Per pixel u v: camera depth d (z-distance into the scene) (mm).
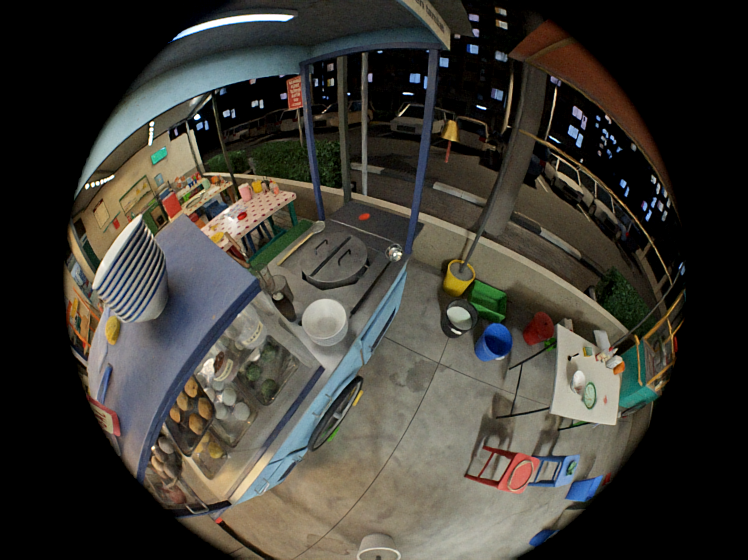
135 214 2099
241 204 1720
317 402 644
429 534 456
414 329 1687
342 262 936
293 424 517
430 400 1288
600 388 504
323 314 721
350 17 195
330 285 894
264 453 421
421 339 1626
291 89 1527
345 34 338
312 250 983
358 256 963
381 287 907
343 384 989
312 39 341
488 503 582
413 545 373
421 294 1928
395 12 162
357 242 1030
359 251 986
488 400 1239
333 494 770
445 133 521
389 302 1069
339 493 781
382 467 949
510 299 1832
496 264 1674
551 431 888
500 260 1620
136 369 114
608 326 1049
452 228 1746
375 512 669
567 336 813
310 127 759
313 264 921
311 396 592
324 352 704
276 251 1661
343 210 1324
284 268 973
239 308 235
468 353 1527
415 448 1044
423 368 1461
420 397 1308
